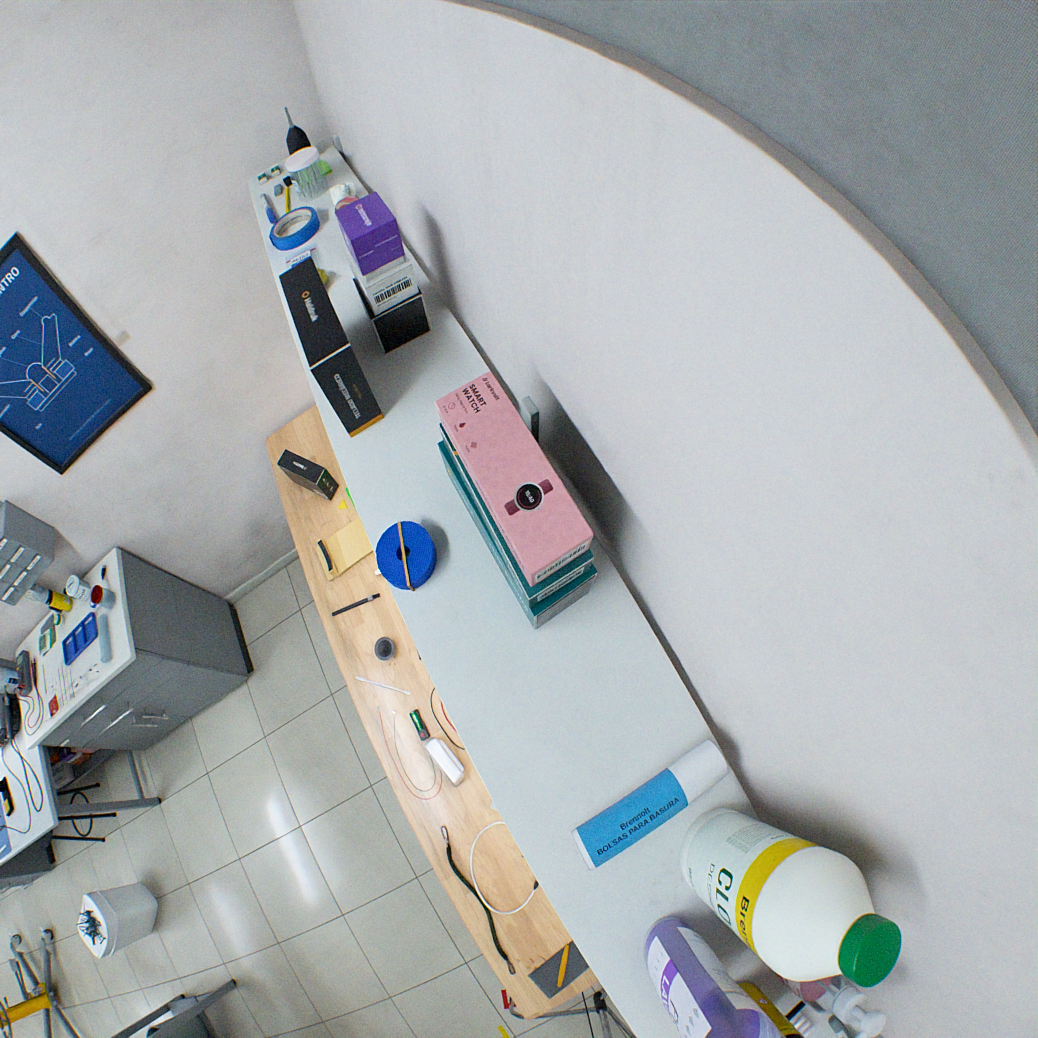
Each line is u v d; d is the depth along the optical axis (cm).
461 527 49.4
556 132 21.4
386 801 187.8
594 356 32.4
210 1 40.8
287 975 157.3
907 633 15.8
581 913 37.0
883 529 15.4
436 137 35.6
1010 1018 9.9
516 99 22.3
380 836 182.7
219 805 184.1
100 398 92.0
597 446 40.3
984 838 12.8
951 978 15.7
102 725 139.1
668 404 26.8
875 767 20.9
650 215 19.3
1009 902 11.0
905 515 14.0
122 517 128.2
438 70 27.6
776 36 6.0
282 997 152.6
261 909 168.1
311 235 67.0
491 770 41.7
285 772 190.9
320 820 184.2
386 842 181.8
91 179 52.0
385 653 123.4
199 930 160.6
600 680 44.2
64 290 63.9
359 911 170.8
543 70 18.7
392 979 160.0
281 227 67.6
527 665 44.8
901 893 20.7
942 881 16.3
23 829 101.9
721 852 30.6
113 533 129.6
